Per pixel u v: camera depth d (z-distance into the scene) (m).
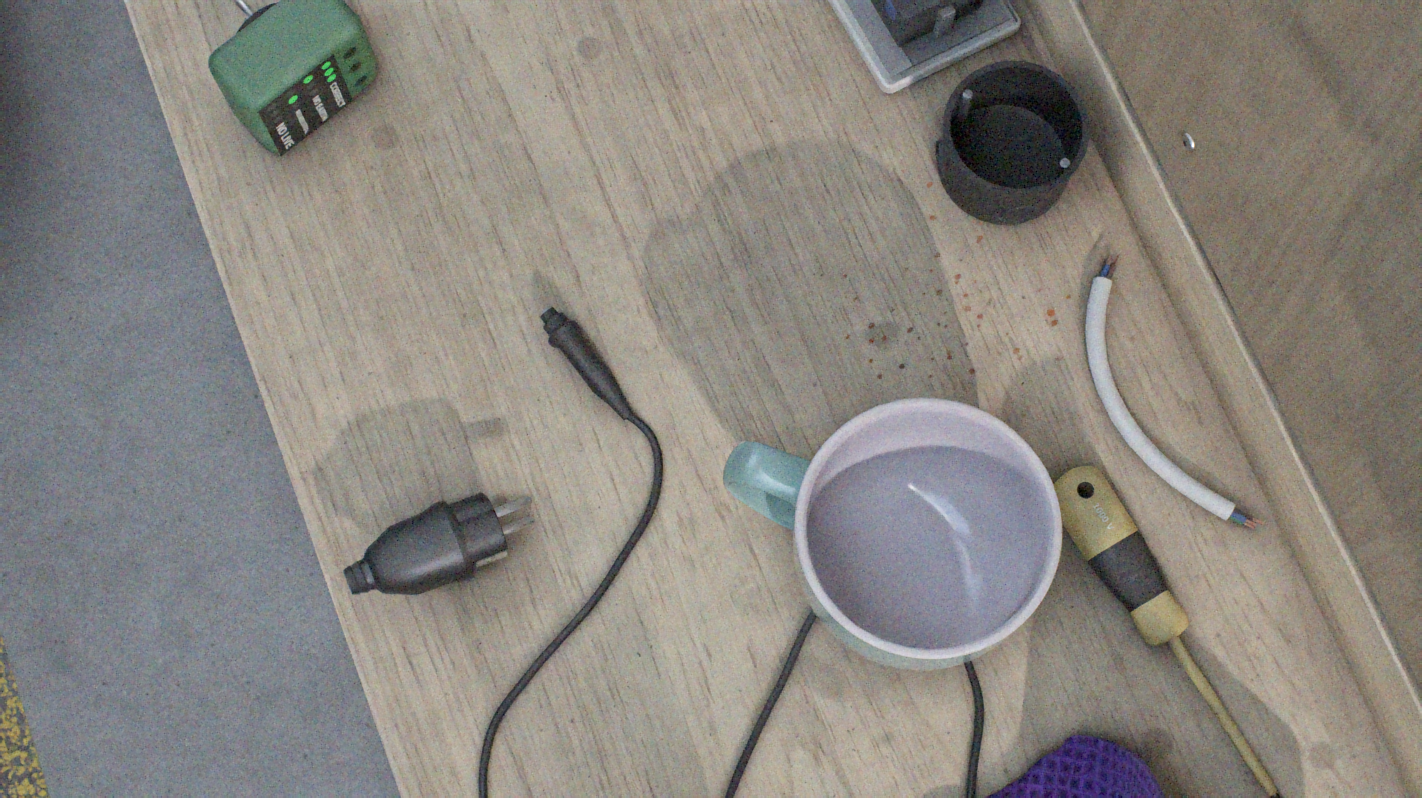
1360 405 0.760
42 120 1.933
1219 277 0.850
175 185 1.914
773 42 1.026
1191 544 0.953
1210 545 0.953
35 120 1.933
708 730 0.928
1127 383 0.976
